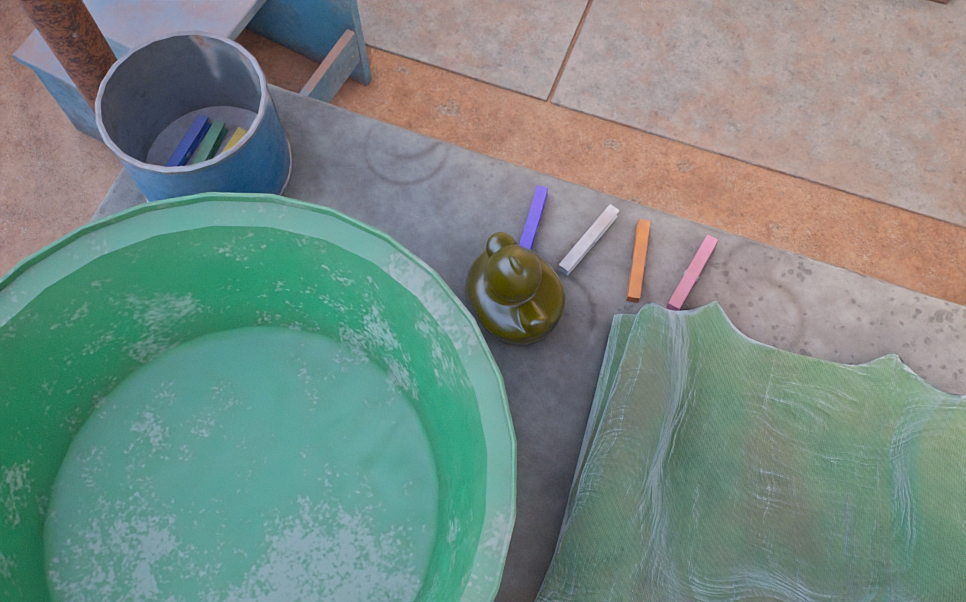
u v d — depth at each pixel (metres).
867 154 1.769
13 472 0.659
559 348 0.743
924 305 0.757
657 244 0.780
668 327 0.699
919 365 0.736
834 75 1.841
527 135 1.800
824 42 1.873
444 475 0.678
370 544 0.679
